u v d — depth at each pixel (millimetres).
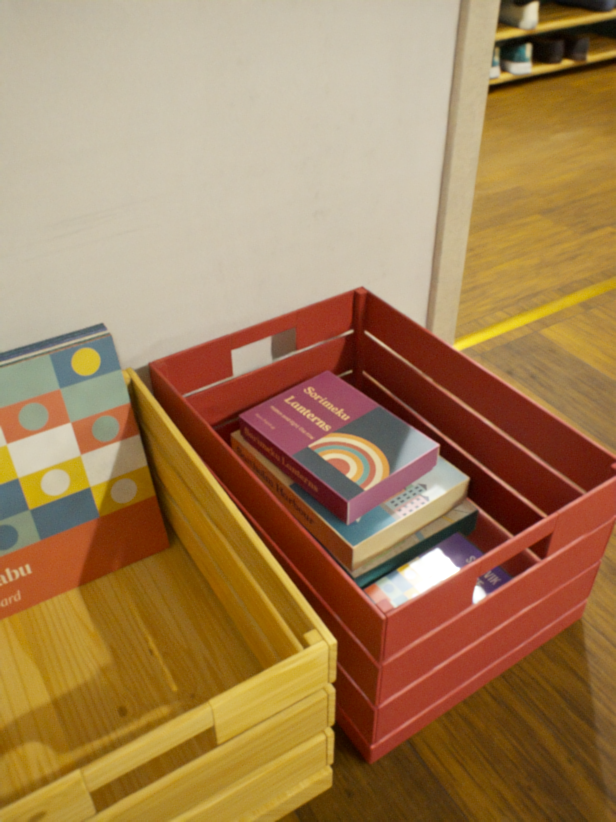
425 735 914
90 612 1010
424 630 781
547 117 2603
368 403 1115
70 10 812
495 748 901
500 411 1025
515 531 1091
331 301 1170
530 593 892
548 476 992
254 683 667
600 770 881
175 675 938
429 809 848
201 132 963
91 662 952
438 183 1223
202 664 949
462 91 1129
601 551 953
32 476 968
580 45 2906
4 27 787
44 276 952
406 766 885
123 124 905
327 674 724
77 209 930
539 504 1027
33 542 992
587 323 1609
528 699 949
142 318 1061
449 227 1265
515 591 863
